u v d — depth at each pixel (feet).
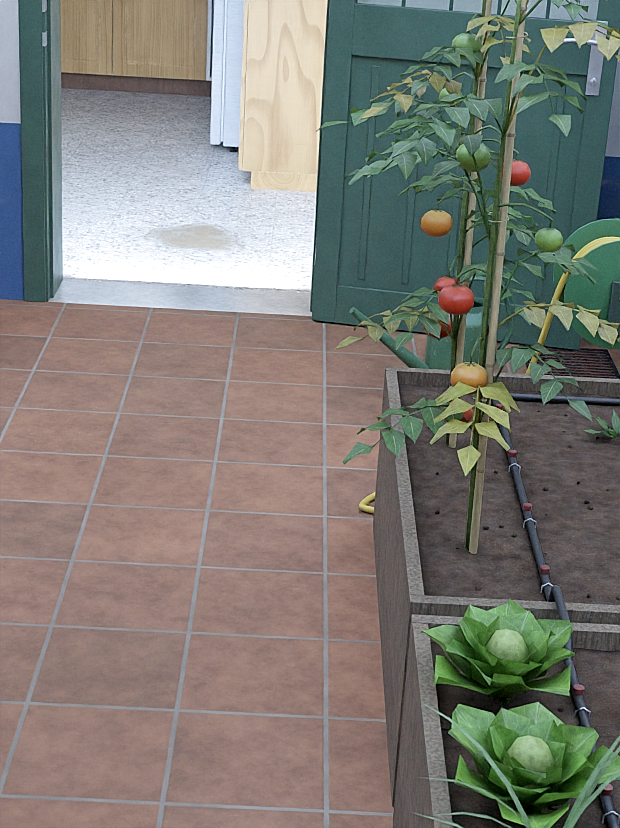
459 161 8.673
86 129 25.647
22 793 9.190
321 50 21.873
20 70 16.423
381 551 11.445
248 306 17.706
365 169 8.211
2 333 16.435
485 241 16.658
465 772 6.930
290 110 22.205
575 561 9.526
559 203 16.359
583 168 16.130
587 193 16.220
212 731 9.888
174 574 11.770
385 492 11.346
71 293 17.784
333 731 9.963
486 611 8.206
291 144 22.397
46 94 16.611
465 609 8.734
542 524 9.968
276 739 9.846
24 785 9.263
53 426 14.235
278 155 22.460
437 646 8.506
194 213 21.234
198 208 21.484
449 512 10.045
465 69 16.013
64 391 15.033
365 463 13.859
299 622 11.212
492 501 10.272
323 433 14.433
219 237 20.224
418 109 8.109
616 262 12.307
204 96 28.736
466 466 8.265
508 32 15.752
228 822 9.046
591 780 6.318
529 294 10.144
